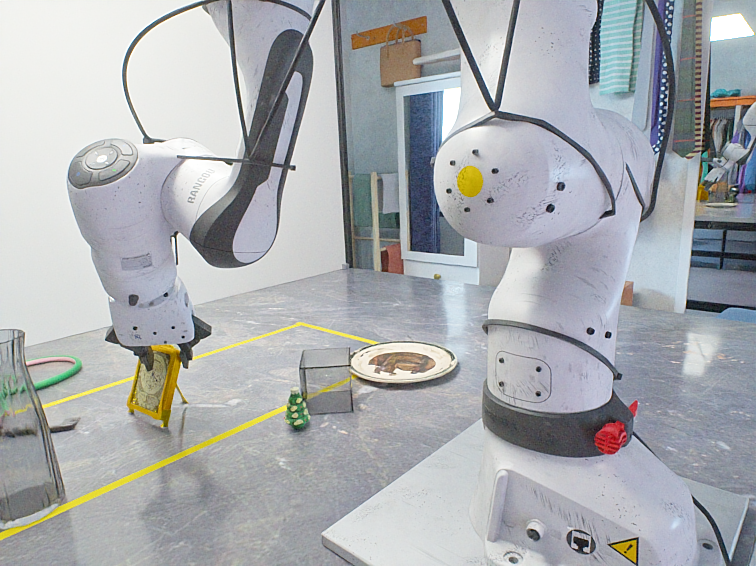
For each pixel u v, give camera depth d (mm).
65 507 588
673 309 2181
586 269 444
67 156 1170
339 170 1797
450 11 321
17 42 1070
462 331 1139
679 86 1860
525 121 337
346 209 1819
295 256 1703
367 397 839
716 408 749
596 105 2213
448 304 1355
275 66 503
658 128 1934
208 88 1402
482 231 366
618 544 413
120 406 842
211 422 777
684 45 1816
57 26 1120
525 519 455
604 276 436
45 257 1164
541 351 426
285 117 535
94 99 1196
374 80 2955
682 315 1180
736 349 965
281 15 503
